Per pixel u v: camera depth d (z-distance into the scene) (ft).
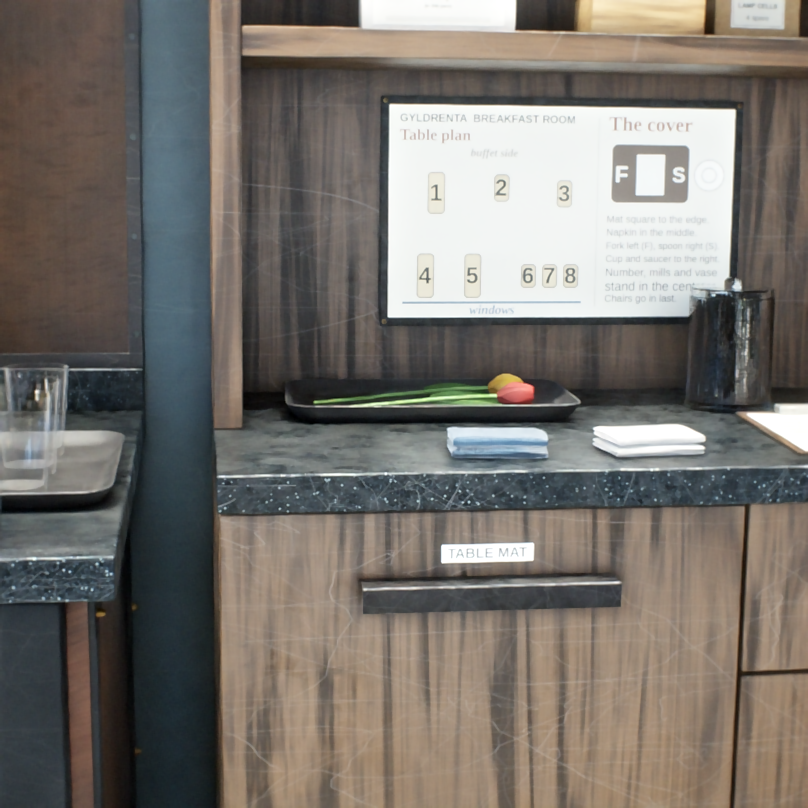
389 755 4.877
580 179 6.191
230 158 5.216
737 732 5.023
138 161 6.015
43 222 6.013
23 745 4.052
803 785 5.073
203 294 6.146
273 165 6.050
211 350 5.936
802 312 6.411
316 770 4.855
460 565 4.808
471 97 6.076
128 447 5.370
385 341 6.213
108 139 5.995
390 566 4.781
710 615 4.938
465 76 6.088
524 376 6.306
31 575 3.919
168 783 6.443
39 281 6.046
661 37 5.349
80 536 4.136
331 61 5.473
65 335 6.091
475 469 4.729
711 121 6.220
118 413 6.052
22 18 5.884
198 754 6.439
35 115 5.946
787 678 5.006
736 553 4.916
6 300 6.041
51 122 5.958
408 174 6.103
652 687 4.952
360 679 4.826
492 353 6.275
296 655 4.788
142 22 5.954
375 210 6.127
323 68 5.957
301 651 4.788
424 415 5.513
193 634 6.356
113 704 5.171
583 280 6.257
